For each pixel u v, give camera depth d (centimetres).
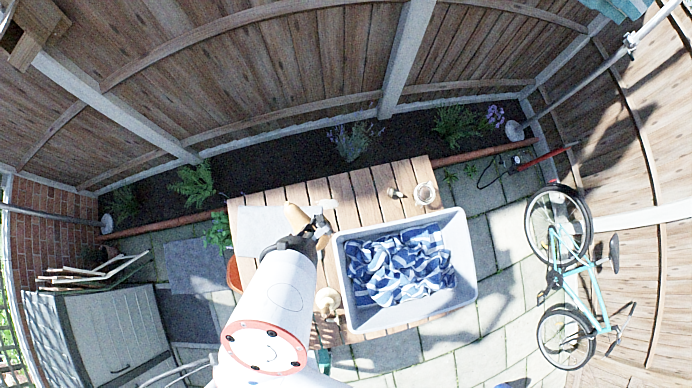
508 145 146.2
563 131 123.9
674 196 34.5
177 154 123.8
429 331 130.0
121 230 133.2
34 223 61.8
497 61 110.5
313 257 31.4
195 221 142.4
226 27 59.2
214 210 134.7
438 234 74.1
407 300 68.8
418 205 77.0
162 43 56.2
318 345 66.1
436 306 60.0
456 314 132.2
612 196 86.7
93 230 125.8
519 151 159.3
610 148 84.1
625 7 20.7
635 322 49.4
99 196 138.7
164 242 141.2
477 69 117.7
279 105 119.2
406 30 76.9
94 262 108.2
